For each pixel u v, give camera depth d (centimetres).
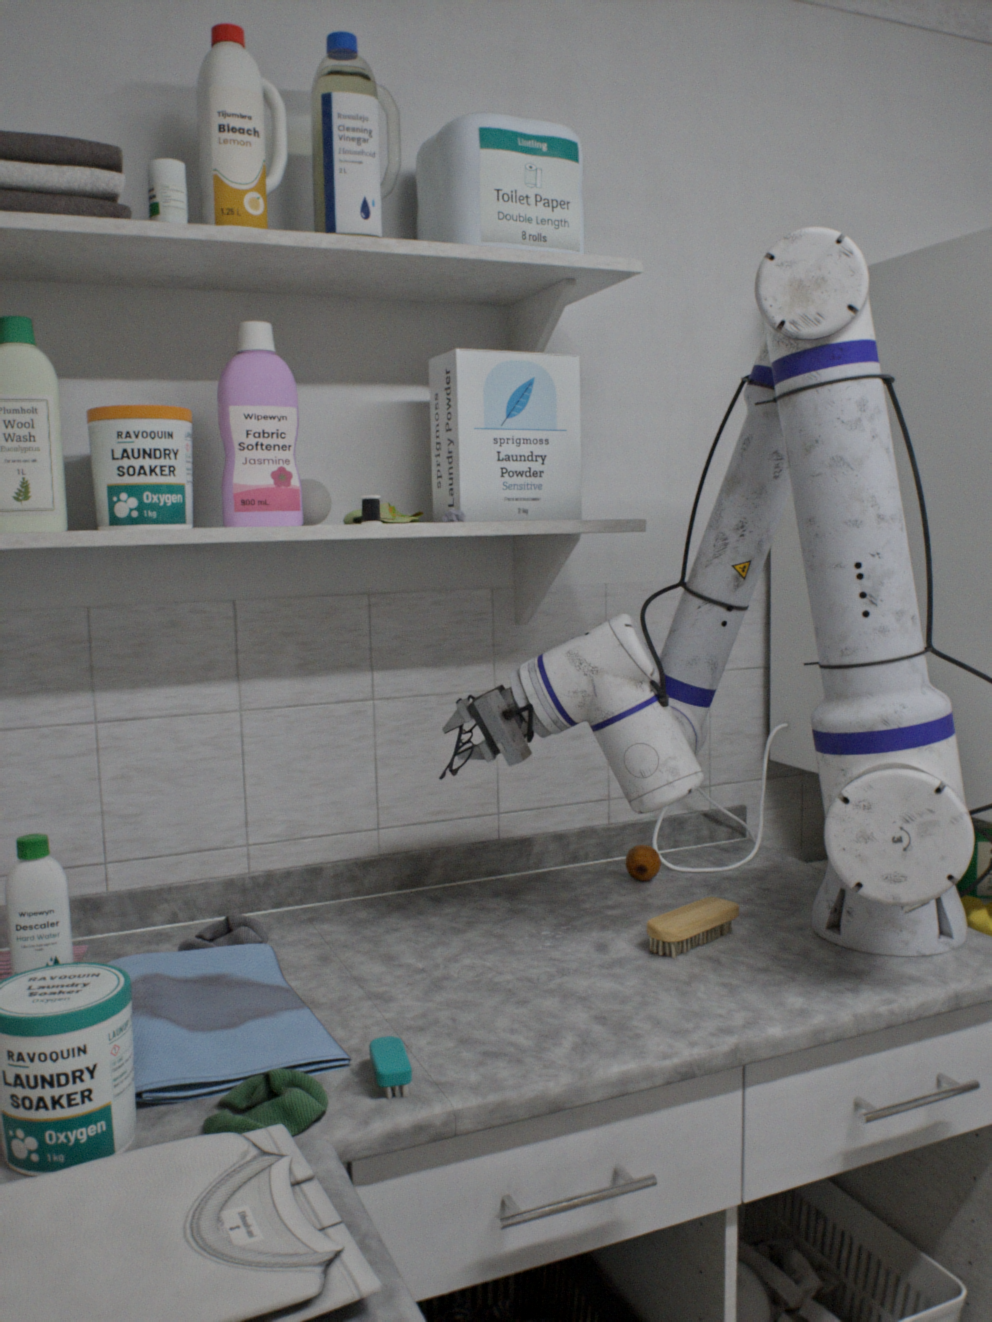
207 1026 119.3
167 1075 107.4
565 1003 128.2
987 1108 136.8
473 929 153.4
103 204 123.9
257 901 161.6
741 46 180.9
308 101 154.9
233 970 133.6
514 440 152.3
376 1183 105.2
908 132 195.8
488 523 143.7
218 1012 122.2
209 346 153.1
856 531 120.6
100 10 143.3
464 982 135.1
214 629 156.8
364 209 141.7
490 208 142.8
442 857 172.4
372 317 161.5
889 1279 159.0
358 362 161.4
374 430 163.3
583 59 170.3
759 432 137.7
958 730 152.3
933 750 120.5
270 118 153.1
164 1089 107.2
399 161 160.8
